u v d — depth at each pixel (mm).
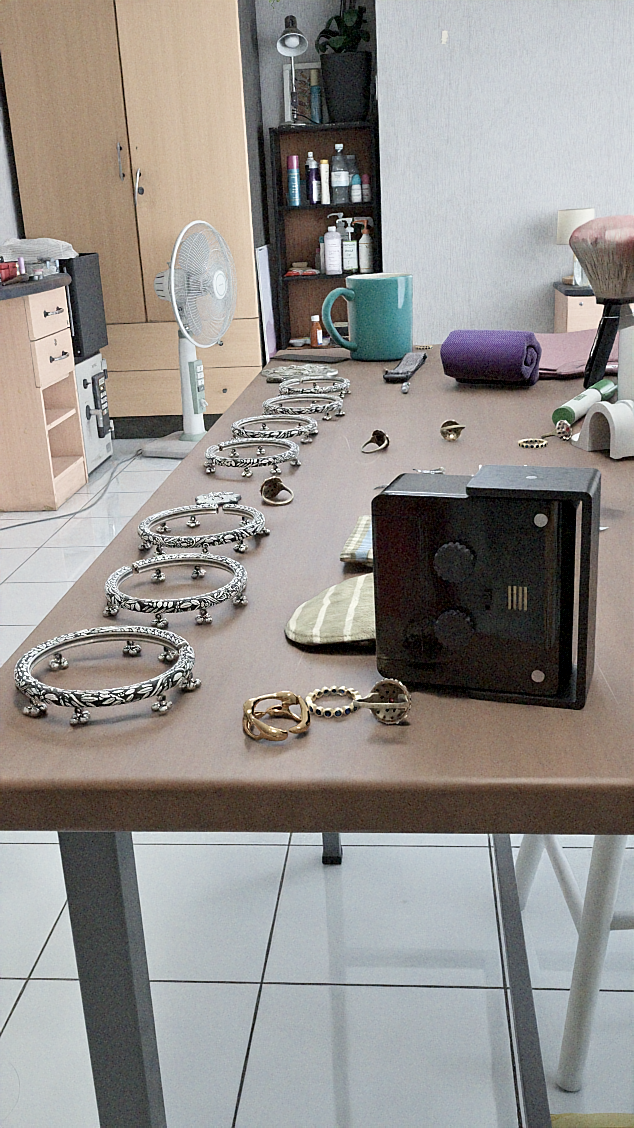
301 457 824
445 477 424
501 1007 1283
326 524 652
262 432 856
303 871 1560
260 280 4297
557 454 792
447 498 397
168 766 381
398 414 964
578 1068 1154
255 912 1476
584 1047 1151
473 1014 1275
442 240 4328
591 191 4220
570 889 1225
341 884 1526
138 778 375
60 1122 1156
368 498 703
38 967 1392
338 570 571
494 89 4131
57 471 3578
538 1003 1287
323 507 688
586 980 1138
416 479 423
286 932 1433
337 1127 1131
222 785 371
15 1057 1247
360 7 4212
